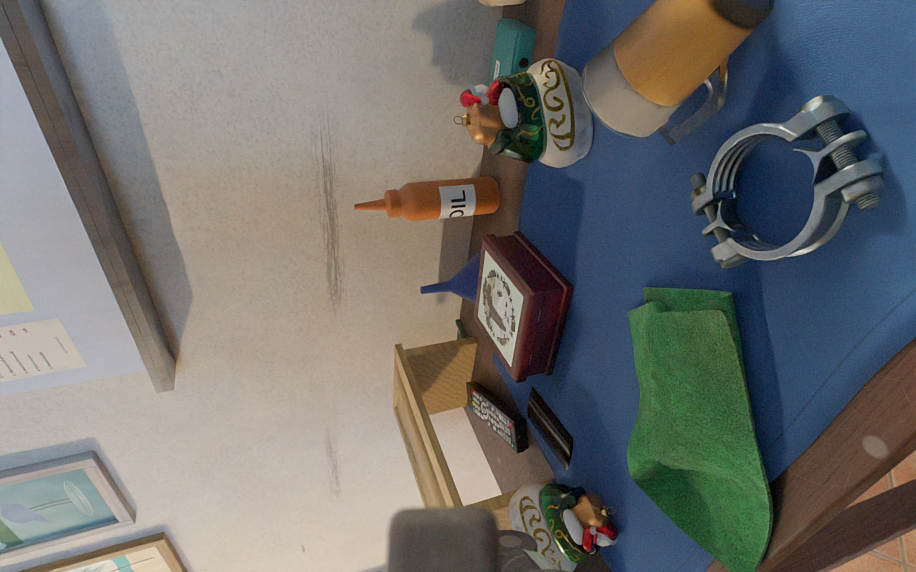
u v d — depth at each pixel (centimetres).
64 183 58.8
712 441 36.9
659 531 48.3
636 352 46.1
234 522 116.5
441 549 7.6
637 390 48.2
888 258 26.7
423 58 65.1
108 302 70.1
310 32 58.6
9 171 56.1
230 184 66.5
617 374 50.9
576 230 54.1
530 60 57.3
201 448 96.8
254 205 69.6
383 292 88.0
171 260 70.4
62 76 51.6
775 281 33.1
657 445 40.6
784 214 31.8
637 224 44.9
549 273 58.2
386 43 62.3
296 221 73.4
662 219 41.9
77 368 75.1
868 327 28.2
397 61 64.2
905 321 26.4
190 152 62.3
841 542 79.3
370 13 59.6
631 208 45.3
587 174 50.6
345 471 119.4
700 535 41.4
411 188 66.6
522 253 61.6
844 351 29.6
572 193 53.6
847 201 26.5
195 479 101.9
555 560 57.5
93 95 55.1
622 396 50.8
